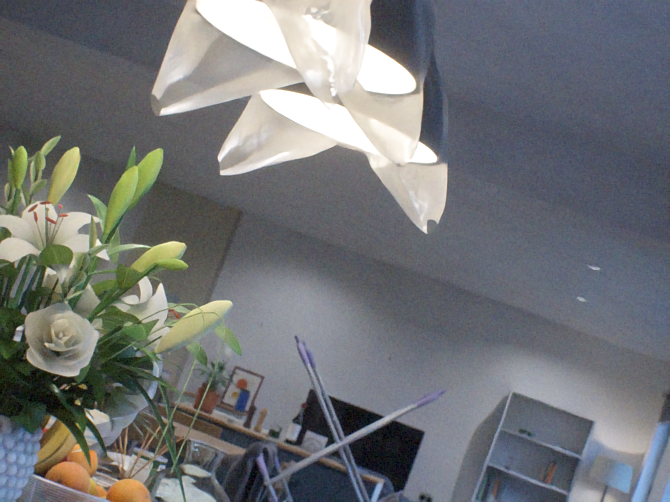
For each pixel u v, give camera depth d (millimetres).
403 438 12254
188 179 12015
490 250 9347
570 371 12428
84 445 1713
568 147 5293
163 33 5578
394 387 12613
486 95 5162
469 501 12373
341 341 12740
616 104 4627
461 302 12649
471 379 12533
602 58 4181
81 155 13334
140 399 1785
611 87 4451
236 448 7924
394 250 11537
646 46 3917
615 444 12281
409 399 12579
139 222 13157
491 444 12110
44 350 1601
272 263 12935
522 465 12334
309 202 10436
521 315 12560
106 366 1758
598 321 11148
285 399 12728
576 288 9643
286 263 12918
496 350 12542
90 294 1859
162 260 1676
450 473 12432
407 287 12735
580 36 4049
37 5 5668
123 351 1767
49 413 1740
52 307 1631
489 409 12471
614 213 5232
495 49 4512
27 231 1688
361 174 8153
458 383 12542
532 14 4012
